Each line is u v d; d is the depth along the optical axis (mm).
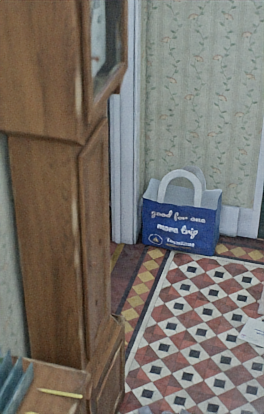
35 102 2073
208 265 4116
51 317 2643
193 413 3301
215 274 4056
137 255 4184
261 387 3420
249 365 3529
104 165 2517
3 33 1976
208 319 3779
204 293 3935
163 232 4152
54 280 2534
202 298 3904
